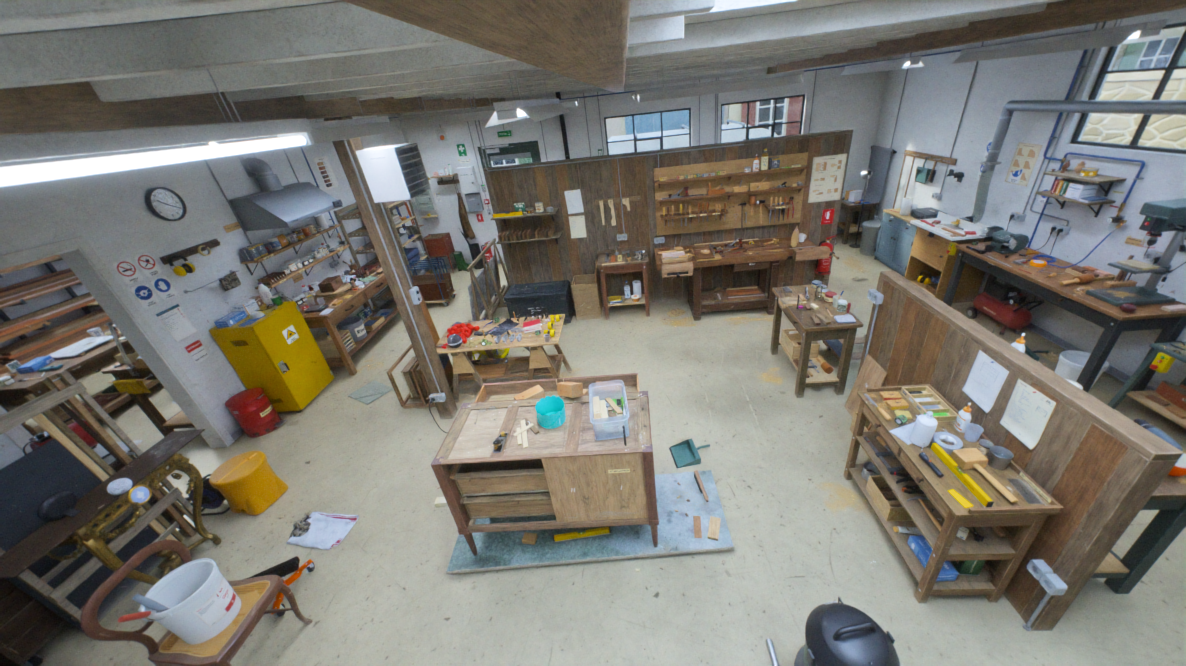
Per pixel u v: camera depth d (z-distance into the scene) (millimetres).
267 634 2667
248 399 4263
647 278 6084
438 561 2966
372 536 3202
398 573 2921
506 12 286
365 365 5472
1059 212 4320
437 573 2890
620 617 2532
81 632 2820
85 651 2712
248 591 2437
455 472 2587
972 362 2524
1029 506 2029
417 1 237
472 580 2822
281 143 1269
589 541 2905
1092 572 2044
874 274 6358
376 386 4986
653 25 1494
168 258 3901
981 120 5160
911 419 2625
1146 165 3604
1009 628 2315
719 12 1751
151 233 3807
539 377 4835
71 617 2726
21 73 1102
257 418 4335
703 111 7171
